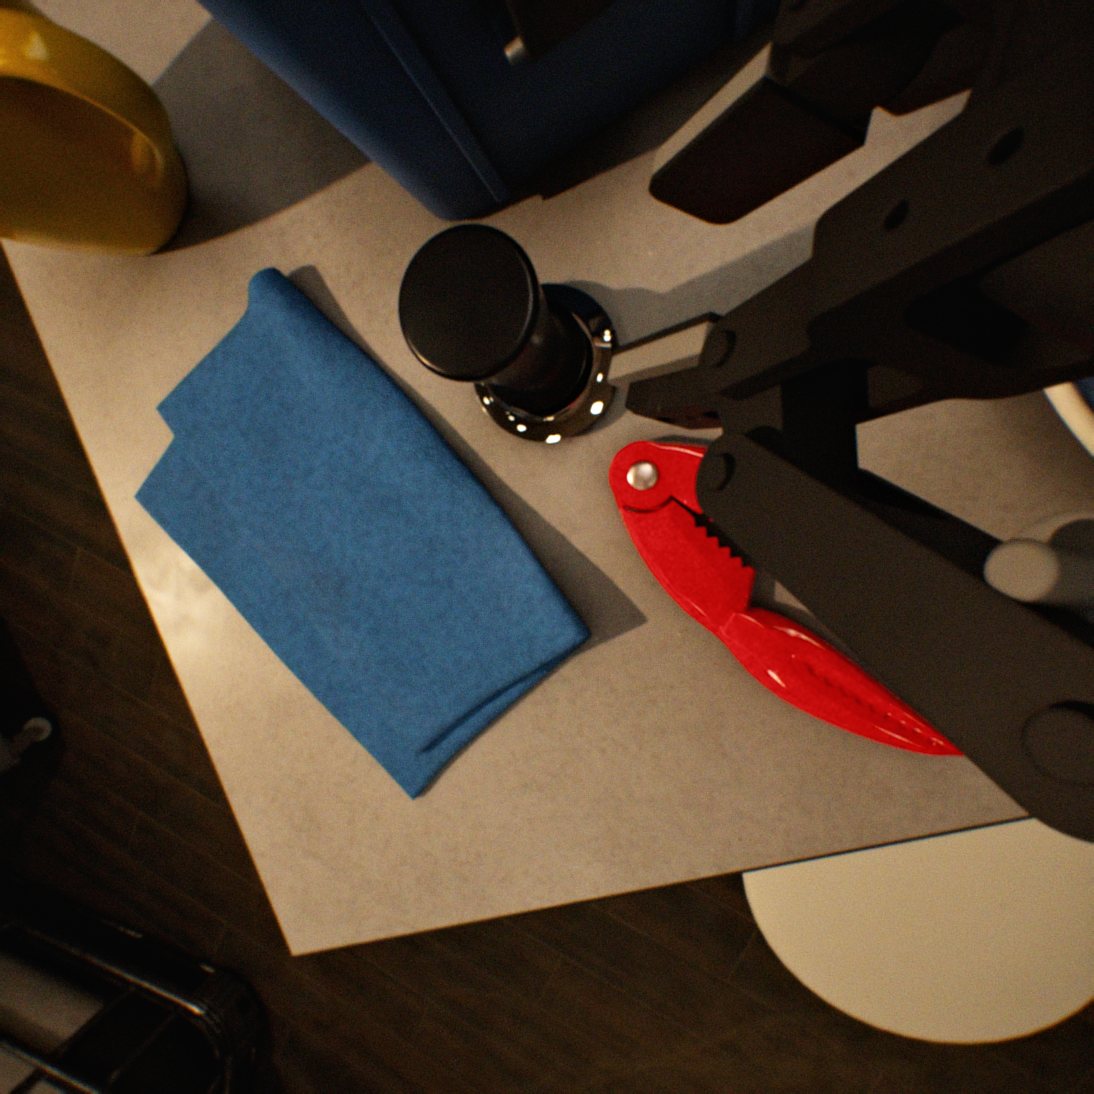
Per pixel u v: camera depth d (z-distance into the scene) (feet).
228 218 0.865
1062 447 0.639
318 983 4.604
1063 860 1.540
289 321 0.810
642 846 0.818
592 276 0.743
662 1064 3.927
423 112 0.550
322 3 0.412
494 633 0.812
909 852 1.640
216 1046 4.444
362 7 0.428
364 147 0.580
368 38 0.453
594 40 0.563
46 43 0.543
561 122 0.657
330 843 0.955
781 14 0.272
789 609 0.731
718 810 0.784
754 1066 3.763
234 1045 4.485
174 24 0.849
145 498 0.951
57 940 4.759
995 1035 1.631
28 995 4.415
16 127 0.621
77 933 5.250
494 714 0.838
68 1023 4.276
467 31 0.488
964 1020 1.649
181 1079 4.193
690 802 0.793
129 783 4.863
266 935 4.681
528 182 0.749
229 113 0.844
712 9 0.597
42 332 0.980
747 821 0.776
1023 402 0.643
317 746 0.938
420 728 0.857
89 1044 4.157
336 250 0.827
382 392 0.813
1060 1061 3.296
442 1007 4.329
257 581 0.916
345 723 0.905
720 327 0.275
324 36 0.435
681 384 0.330
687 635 0.767
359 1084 4.622
